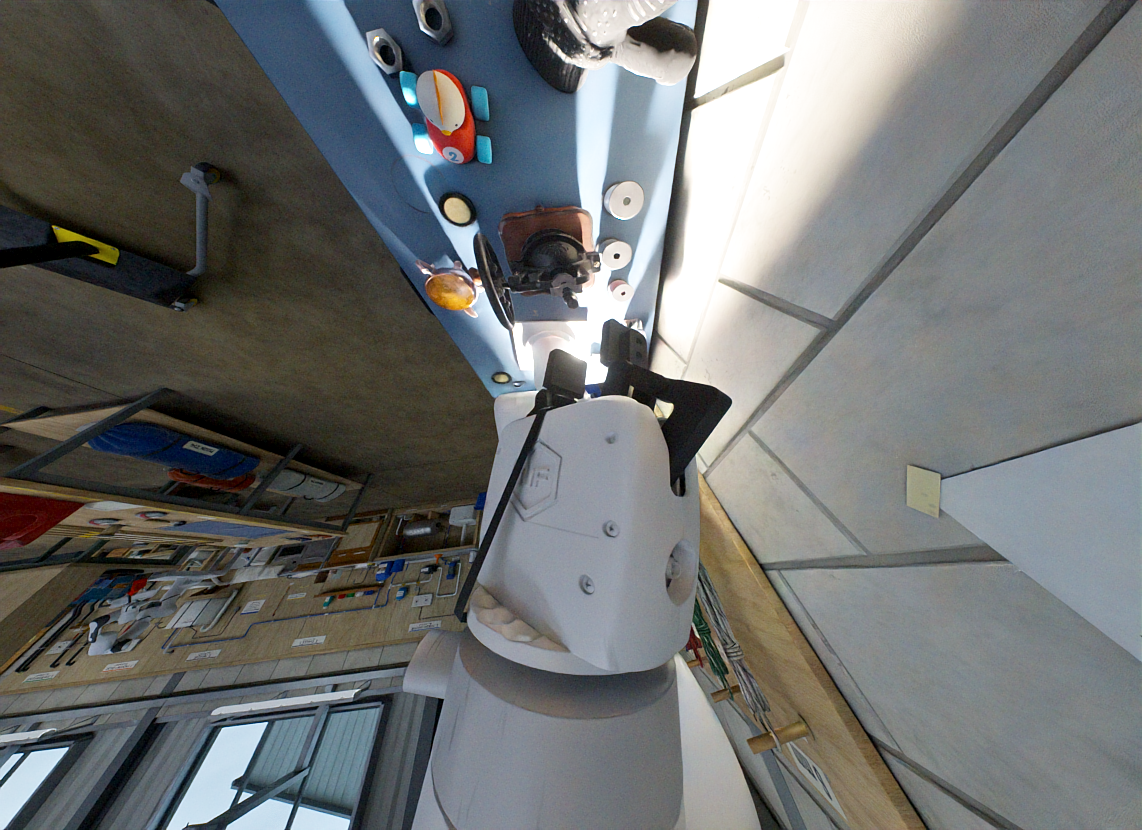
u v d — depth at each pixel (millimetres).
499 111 325
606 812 56
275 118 809
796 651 391
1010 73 131
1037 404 147
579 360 189
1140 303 115
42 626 1862
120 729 3069
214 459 1840
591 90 319
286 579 3934
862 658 306
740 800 103
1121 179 113
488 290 253
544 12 204
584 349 663
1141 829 149
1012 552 169
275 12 256
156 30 670
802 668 387
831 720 353
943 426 188
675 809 63
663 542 75
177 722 3063
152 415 1586
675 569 82
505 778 58
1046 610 163
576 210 349
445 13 259
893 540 240
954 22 143
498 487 128
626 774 59
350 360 1621
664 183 404
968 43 140
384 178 364
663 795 61
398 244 433
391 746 2742
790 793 587
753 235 308
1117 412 126
